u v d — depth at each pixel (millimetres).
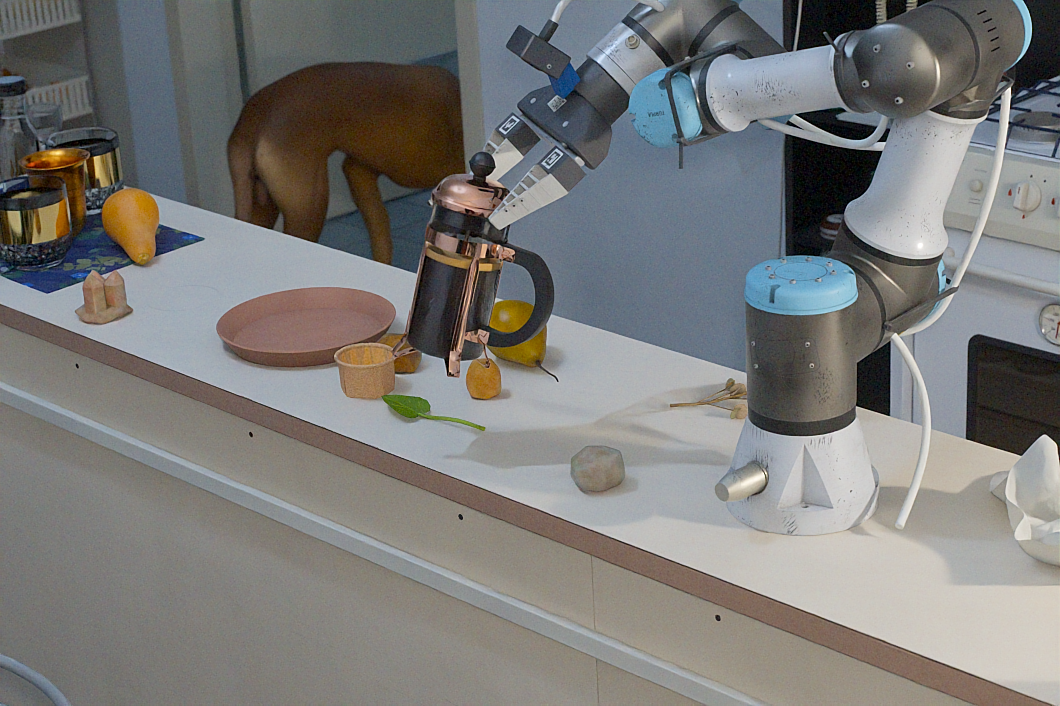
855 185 3731
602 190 4218
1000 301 2883
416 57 5489
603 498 1842
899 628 1608
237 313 2263
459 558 1968
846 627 1615
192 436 2223
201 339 2244
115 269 2463
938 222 1785
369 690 2137
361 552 2055
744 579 1693
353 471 2042
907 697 1630
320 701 2206
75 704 2592
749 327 1743
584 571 1850
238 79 5192
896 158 1753
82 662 2546
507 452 1940
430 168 4593
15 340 2422
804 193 3628
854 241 1791
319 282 2388
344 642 2142
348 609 2119
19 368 2436
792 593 1667
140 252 2458
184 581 2323
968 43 1639
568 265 4352
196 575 2302
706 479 1865
